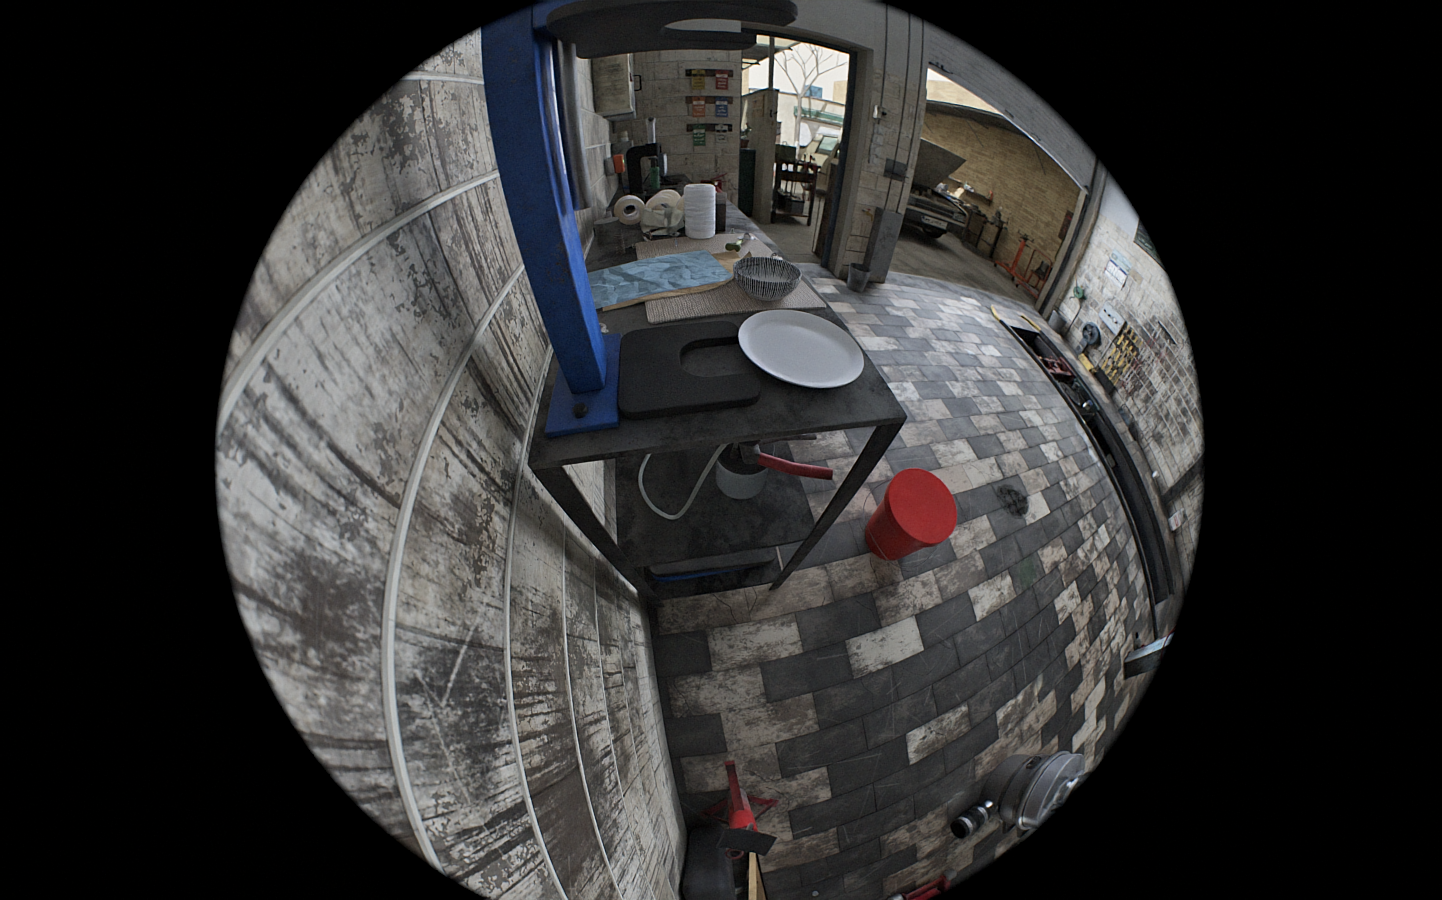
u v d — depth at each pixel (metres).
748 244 0.618
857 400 0.354
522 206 0.170
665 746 0.737
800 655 0.941
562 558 0.419
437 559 0.173
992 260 3.946
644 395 0.336
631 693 0.585
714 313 0.444
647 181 1.412
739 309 0.451
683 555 0.640
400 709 0.088
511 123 0.110
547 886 0.071
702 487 0.726
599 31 0.064
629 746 0.454
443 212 0.160
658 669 0.920
